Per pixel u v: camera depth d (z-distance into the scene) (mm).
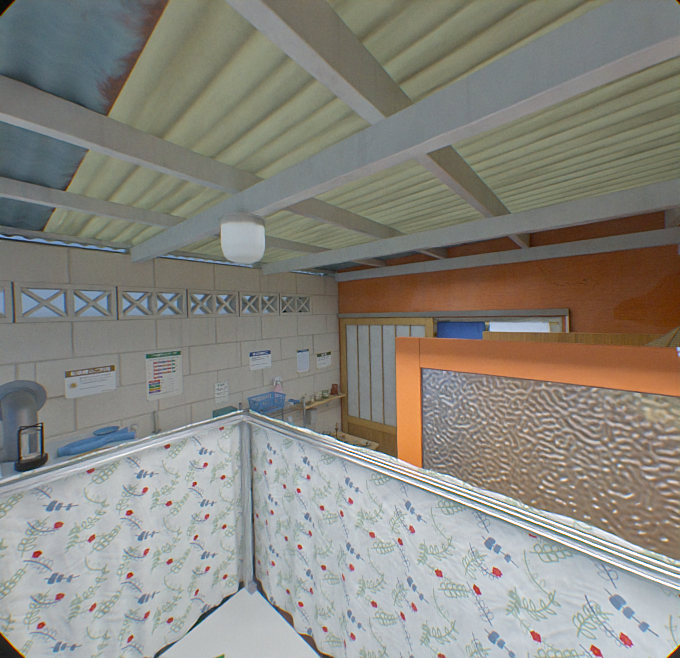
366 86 613
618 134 1010
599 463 659
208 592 1238
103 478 974
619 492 641
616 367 628
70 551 917
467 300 2437
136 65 652
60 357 1597
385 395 2939
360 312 3131
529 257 2110
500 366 775
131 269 1837
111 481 989
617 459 640
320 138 935
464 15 582
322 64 525
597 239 1877
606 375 639
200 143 910
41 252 1547
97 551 970
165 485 1105
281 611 2052
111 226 1597
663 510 600
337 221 1455
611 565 530
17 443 1331
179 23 559
